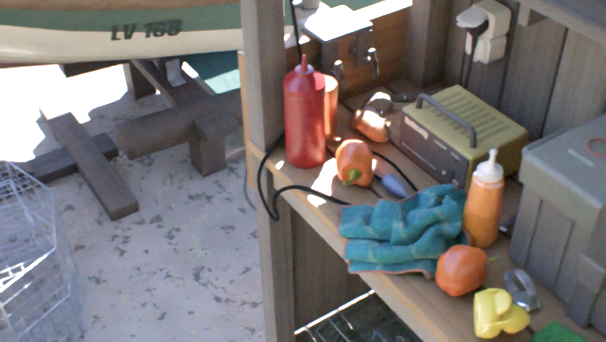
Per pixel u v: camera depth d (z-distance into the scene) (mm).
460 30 1583
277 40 1361
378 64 1650
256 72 1390
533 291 1164
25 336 2141
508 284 1215
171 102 2627
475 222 1247
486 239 1266
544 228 1152
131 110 3006
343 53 1570
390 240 1259
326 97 1442
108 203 2502
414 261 1243
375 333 1774
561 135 1155
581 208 1057
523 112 1512
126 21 2058
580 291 1120
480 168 1206
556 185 1083
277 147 1514
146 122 2459
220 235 2443
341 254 1404
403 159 1479
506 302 1088
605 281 1070
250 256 2367
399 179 1394
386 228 1280
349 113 1604
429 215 1241
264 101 1425
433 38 1601
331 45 1481
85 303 2231
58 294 2261
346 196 1397
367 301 1961
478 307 1097
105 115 2983
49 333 2148
